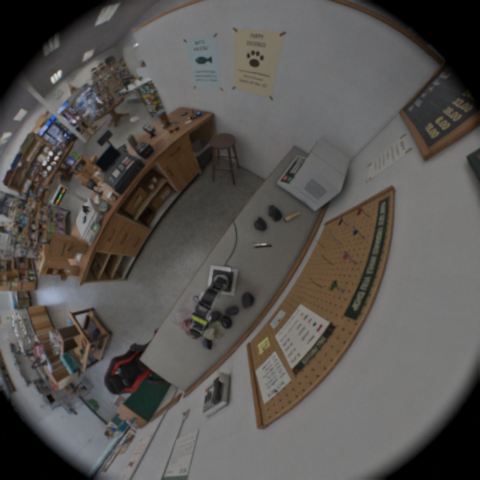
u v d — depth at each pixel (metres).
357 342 0.188
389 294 0.181
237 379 0.469
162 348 0.819
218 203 1.969
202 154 1.796
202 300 0.487
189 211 1.949
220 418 0.272
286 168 1.076
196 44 0.349
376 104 0.296
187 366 0.796
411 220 0.180
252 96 0.809
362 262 0.315
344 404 0.095
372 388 0.080
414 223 0.168
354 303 0.258
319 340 0.287
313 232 0.940
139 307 1.701
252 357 0.514
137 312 1.685
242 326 0.870
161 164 1.224
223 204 1.966
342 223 0.567
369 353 0.141
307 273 0.655
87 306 1.634
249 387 0.361
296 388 0.207
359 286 0.275
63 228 1.653
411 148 0.179
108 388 0.481
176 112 1.246
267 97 0.758
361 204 0.447
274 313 0.691
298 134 0.977
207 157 1.968
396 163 0.273
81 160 1.444
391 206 0.260
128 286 1.751
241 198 1.983
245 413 0.241
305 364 0.257
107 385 0.495
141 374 0.948
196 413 0.382
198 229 1.905
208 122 1.390
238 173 2.059
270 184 1.043
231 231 0.978
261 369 0.386
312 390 0.177
